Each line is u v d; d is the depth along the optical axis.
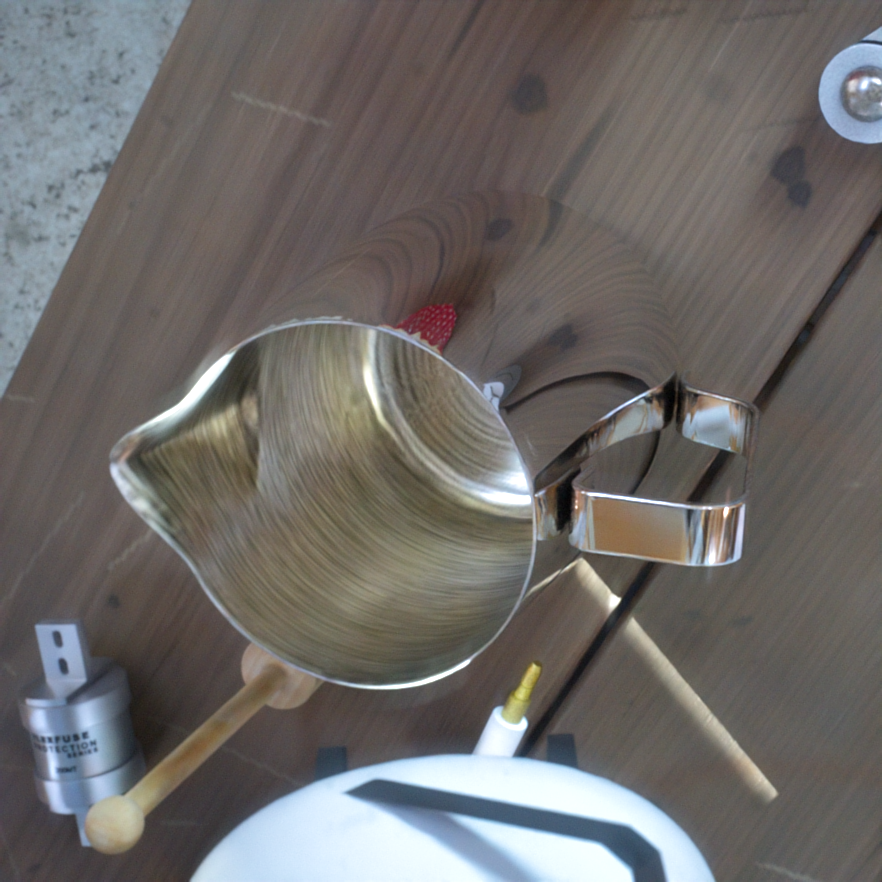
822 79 0.410
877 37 0.404
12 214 1.316
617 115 0.437
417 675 0.368
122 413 0.493
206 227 0.472
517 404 0.351
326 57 0.451
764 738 0.472
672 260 0.443
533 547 0.349
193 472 0.389
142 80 1.262
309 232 0.465
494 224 0.405
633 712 0.479
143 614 0.509
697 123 0.433
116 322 0.486
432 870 0.221
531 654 0.482
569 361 0.377
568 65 0.436
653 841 0.240
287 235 0.467
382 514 0.452
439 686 0.491
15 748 0.532
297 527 0.419
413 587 0.426
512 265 0.388
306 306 0.357
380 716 0.499
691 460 0.456
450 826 0.230
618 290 0.413
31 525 0.510
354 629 0.396
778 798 0.475
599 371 0.387
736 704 0.471
